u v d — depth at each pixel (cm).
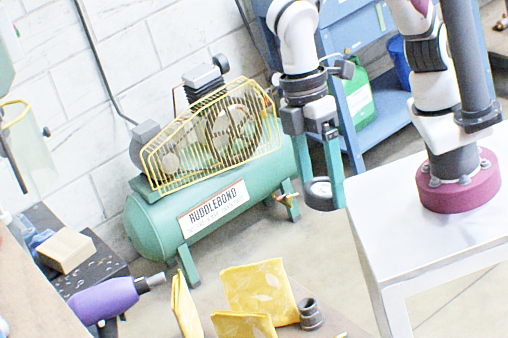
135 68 367.7
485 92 157.7
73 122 359.2
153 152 325.3
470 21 152.1
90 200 370.7
